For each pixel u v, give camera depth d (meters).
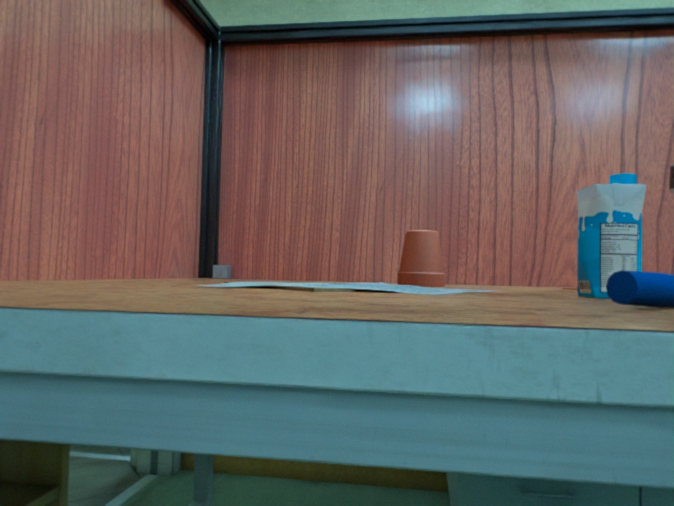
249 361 0.265
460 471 0.259
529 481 1.446
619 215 0.619
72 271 0.905
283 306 0.343
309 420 0.270
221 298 0.423
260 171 1.460
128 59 1.067
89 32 0.939
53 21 0.846
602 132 1.340
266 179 1.457
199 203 1.432
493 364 0.249
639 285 0.395
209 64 1.449
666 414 0.247
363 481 2.077
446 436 0.261
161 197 1.217
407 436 0.263
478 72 1.388
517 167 1.366
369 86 1.426
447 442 0.260
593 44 1.351
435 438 0.261
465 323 0.252
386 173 1.412
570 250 1.340
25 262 0.795
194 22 1.346
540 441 0.254
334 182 1.430
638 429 0.249
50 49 0.840
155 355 0.272
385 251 1.404
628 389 0.241
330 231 1.427
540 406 0.255
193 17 1.336
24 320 0.283
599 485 1.419
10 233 0.764
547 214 1.351
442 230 1.386
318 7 2.184
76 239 0.914
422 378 0.253
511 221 1.363
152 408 0.282
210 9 2.255
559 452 0.253
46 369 0.280
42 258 0.831
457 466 0.259
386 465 0.264
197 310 0.292
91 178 0.953
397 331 0.256
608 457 0.250
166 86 1.231
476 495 1.465
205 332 0.269
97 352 0.277
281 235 1.445
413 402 0.263
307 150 1.444
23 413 0.292
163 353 0.272
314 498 1.947
